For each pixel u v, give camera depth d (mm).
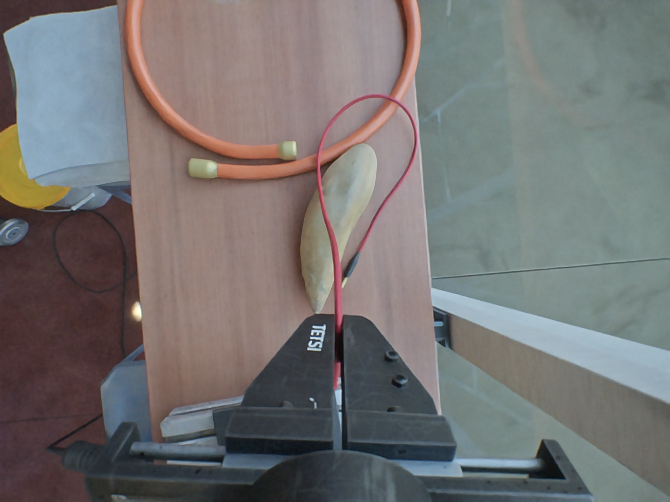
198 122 421
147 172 418
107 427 716
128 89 417
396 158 433
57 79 605
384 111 417
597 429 226
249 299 424
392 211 433
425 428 118
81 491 1448
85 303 1448
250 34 424
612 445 215
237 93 423
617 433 211
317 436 114
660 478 185
